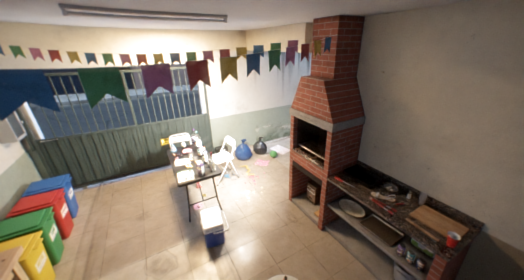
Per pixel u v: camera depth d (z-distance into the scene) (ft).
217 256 8.830
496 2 5.175
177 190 12.903
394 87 7.523
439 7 6.045
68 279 8.135
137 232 10.024
